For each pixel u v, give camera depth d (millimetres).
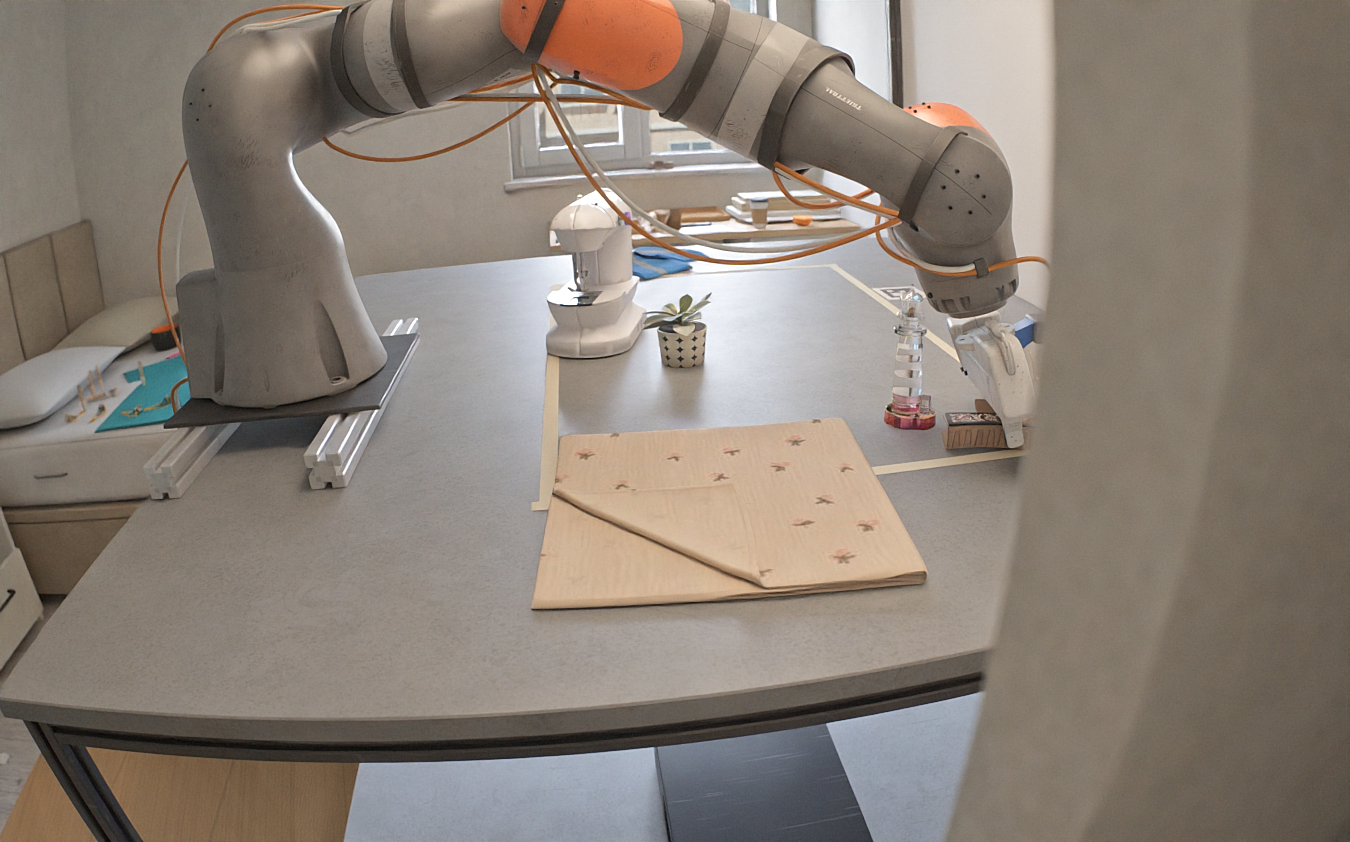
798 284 1496
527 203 3270
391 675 529
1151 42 81
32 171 2511
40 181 2580
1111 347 101
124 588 615
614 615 594
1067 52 98
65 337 2714
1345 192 74
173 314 2870
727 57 698
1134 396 97
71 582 2003
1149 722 99
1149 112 85
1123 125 90
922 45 1621
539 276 1655
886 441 852
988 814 140
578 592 612
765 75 700
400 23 744
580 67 703
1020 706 129
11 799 1271
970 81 1439
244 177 815
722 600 606
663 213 2962
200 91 771
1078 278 106
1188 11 73
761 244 1861
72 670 500
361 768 1270
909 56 1699
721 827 1023
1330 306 79
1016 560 130
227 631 568
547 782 1257
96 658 519
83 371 2183
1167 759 104
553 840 1137
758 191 3390
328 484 810
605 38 677
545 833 1150
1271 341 79
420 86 785
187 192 957
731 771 1125
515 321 1348
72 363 2164
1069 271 108
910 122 676
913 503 726
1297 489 89
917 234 740
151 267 3083
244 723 479
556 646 561
